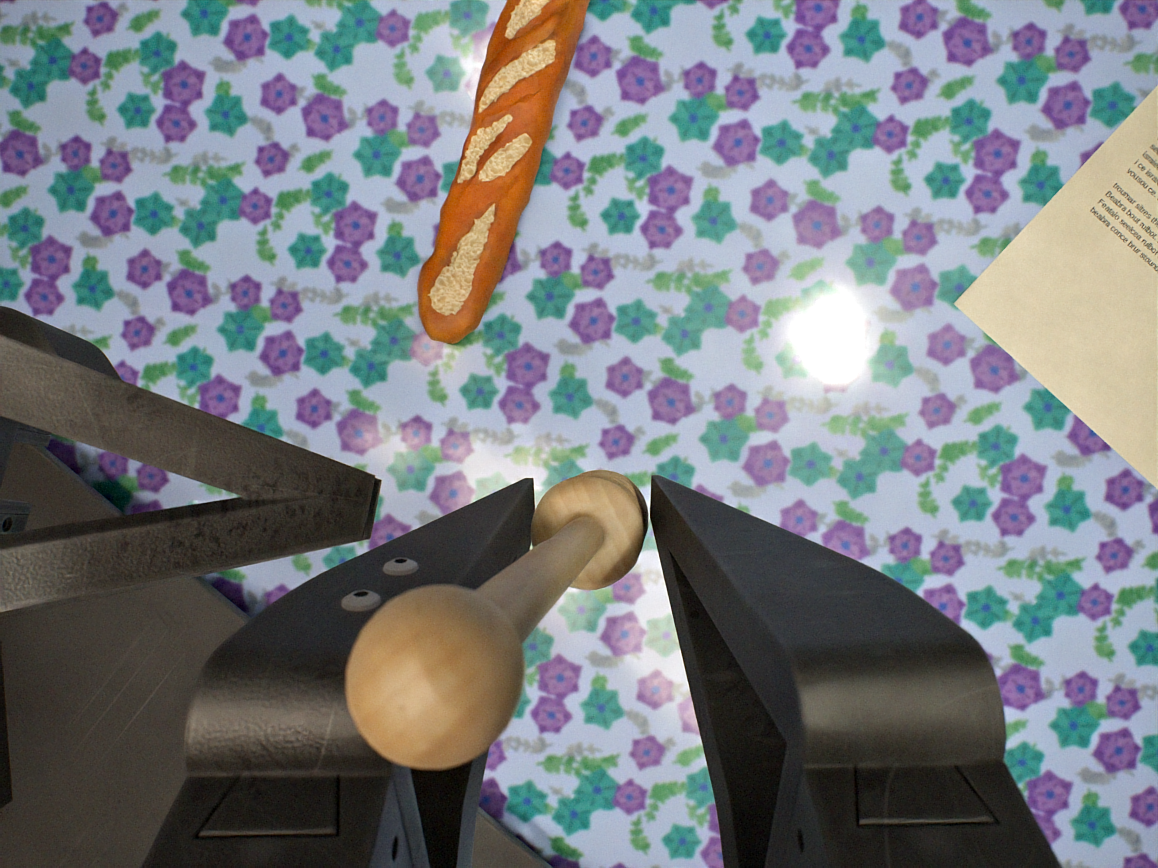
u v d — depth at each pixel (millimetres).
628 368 392
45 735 384
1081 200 380
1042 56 379
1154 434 383
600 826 401
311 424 400
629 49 386
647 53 386
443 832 97
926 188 383
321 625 78
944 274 384
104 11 396
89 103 398
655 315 391
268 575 404
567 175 390
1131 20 376
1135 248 380
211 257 399
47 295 403
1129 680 388
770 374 389
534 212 391
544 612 75
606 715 399
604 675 398
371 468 399
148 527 100
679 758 398
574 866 403
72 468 406
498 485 397
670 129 387
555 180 390
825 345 388
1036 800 392
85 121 399
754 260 388
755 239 387
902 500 389
